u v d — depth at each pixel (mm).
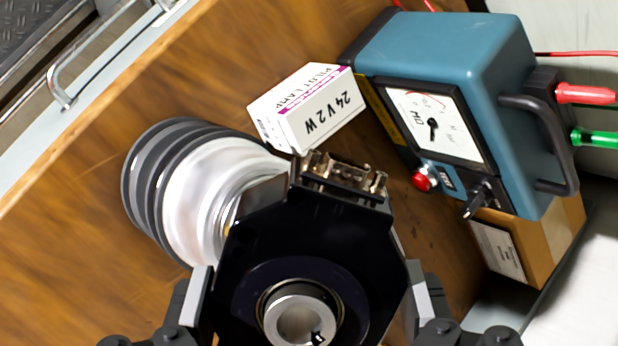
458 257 621
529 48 407
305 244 195
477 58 380
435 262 598
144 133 382
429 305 193
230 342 206
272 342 196
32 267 346
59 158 349
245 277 195
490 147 418
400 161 541
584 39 541
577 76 586
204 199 299
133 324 398
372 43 466
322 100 411
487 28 399
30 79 1018
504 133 403
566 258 641
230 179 302
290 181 193
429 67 402
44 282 352
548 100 399
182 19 404
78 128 357
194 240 302
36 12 1083
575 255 645
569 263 641
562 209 603
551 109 370
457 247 617
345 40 480
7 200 337
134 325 398
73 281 365
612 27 504
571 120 422
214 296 200
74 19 1055
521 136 416
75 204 360
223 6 406
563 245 619
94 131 362
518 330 601
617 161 639
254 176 307
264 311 203
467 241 627
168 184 326
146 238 396
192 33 395
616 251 617
